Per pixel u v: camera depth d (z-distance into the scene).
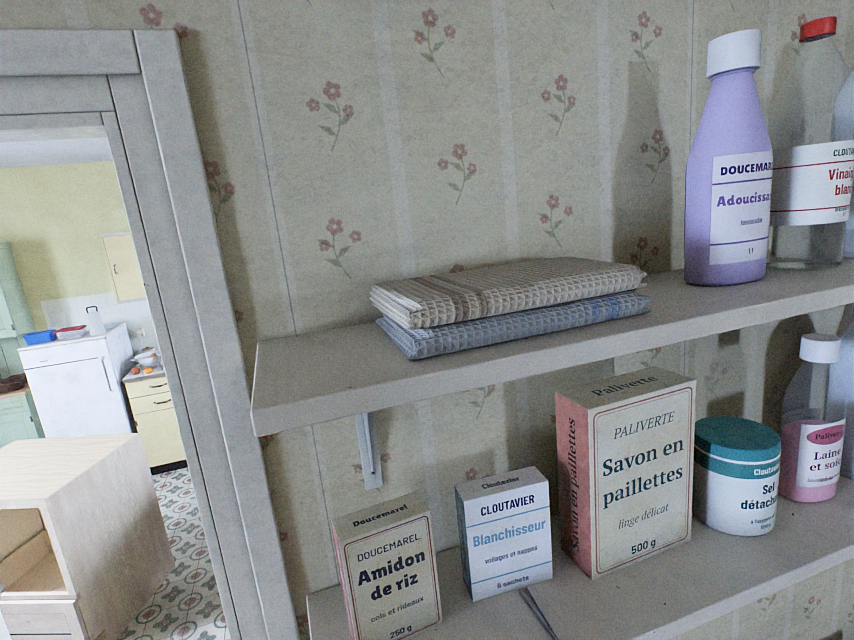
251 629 0.559
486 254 0.559
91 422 3.646
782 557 0.547
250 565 0.544
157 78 0.422
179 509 3.404
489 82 0.521
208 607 2.490
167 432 3.838
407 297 0.403
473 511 0.508
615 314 0.423
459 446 0.597
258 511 0.526
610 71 0.562
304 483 0.544
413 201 0.520
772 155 0.501
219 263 0.466
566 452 0.547
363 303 0.525
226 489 0.519
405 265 0.531
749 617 0.850
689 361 0.688
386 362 0.382
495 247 0.560
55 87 0.408
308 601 0.559
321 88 0.471
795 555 0.548
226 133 0.454
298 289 0.501
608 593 0.525
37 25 0.397
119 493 2.441
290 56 0.458
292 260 0.494
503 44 0.518
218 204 0.463
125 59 0.413
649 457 0.537
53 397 3.537
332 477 0.553
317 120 0.475
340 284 0.513
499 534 0.522
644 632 0.474
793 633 0.902
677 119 0.603
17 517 2.659
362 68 0.479
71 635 2.177
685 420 0.545
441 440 0.588
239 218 0.471
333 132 0.482
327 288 0.510
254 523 0.527
